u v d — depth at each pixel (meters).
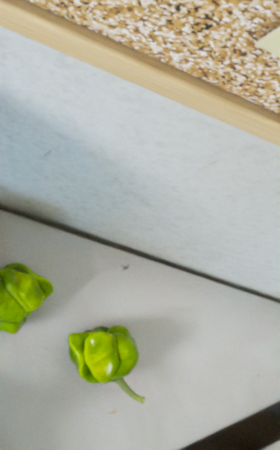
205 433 0.497
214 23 0.204
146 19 0.210
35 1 0.214
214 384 0.507
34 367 0.456
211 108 0.246
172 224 0.434
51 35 0.223
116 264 0.494
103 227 0.474
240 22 0.201
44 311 0.466
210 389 0.505
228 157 0.320
